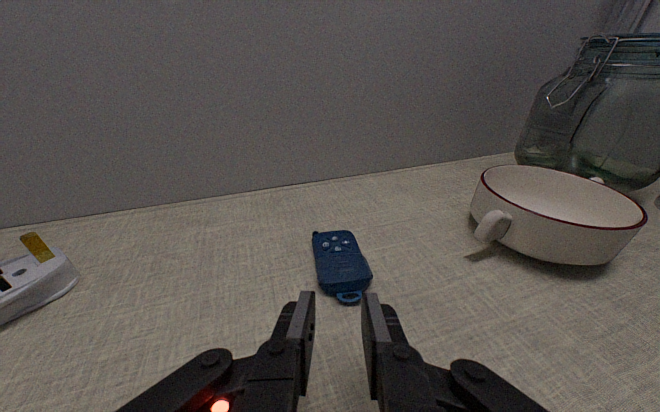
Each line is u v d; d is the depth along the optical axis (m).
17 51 0.183
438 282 0.182
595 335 0.148
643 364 0.134
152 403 0.059
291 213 0.258
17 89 0.193
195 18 0.204
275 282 0.182
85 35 0.189
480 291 0.175
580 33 0.330
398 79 0.284
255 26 0.219
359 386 0.126
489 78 0.322
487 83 0.325
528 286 0.178
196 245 0.217
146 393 0.061
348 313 0.161
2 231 0.235
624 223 0.186
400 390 0.062
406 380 0.065
